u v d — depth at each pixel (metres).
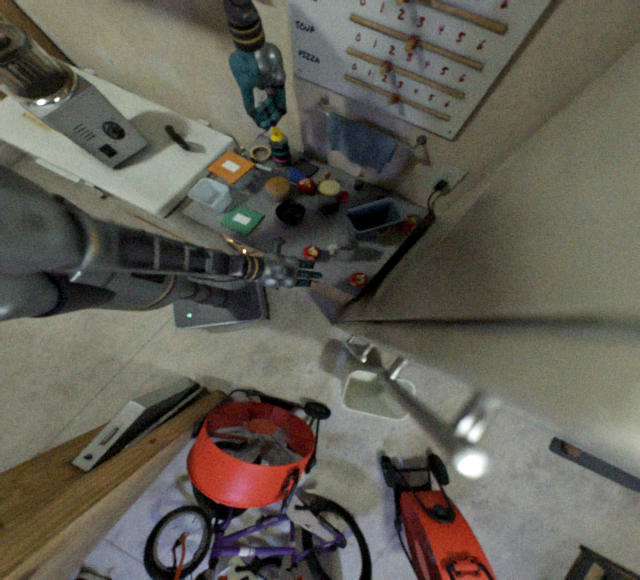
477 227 0.347
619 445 0.072
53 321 1.828
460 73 0.507
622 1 0.347
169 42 0.811
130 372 1.762
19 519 0.597
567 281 0.122
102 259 0.228
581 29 0.387
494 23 0.415
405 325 0.331
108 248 0.233
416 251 0.755
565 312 0.111
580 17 0.377
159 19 0.745
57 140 1.037
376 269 0.935
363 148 0.765
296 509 1.380
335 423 1.692
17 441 1.693
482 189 0.557
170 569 1.257
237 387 1.738
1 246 0.159
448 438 0.153
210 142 1.028
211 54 0.775
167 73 0.964
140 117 1.051
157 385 1.745
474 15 0.418
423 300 0.307
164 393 1.424
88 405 1.727
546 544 1.561
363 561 1.331
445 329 0.202
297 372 1.750
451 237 0.452
